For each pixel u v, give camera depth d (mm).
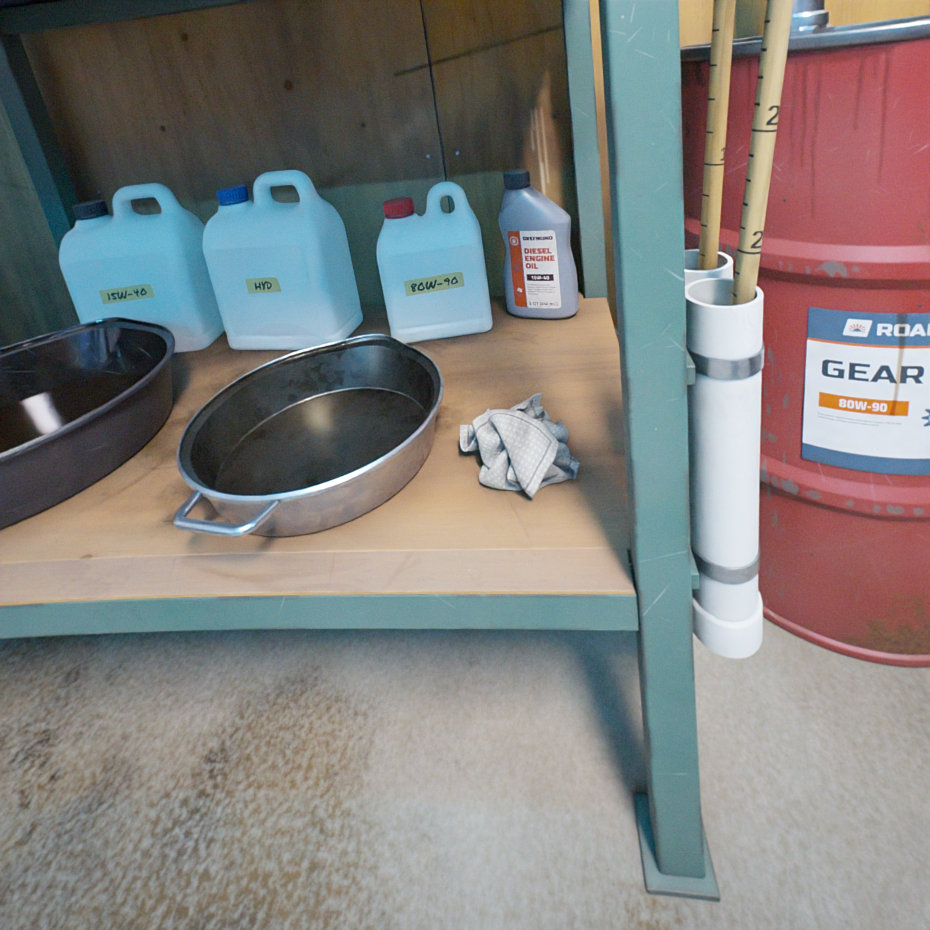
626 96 303
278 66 912
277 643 721
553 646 673
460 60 882
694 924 467
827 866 490
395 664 676
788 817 517
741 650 420
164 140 969
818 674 617
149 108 955
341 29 884
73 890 539
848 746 559
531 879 498
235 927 499
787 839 505
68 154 995
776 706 593
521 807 541
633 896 483
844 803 523
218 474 584
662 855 481
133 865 546
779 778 541
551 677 641
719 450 376
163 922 510
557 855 509
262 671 690
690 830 469
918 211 478
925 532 570
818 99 483
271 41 901
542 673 646
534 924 476
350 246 994
